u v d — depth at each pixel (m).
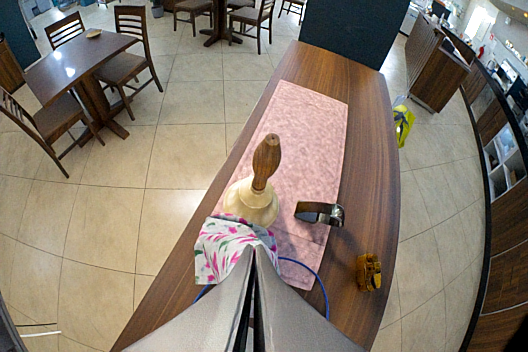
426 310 0.659
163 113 1.833
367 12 0.432
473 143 1.624
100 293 0.908
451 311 0.538
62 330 0.672
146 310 0.193
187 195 1.365
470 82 2.086
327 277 0.219
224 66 2.294
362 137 0.367
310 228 0.262
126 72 1.481
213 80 2.128
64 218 1.189
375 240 0.243
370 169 0.322
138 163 1.510
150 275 1.027
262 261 0.064
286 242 0.251
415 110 1.962
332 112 0.403
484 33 1.863
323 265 0.230
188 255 0.245
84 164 1.485
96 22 3.615
